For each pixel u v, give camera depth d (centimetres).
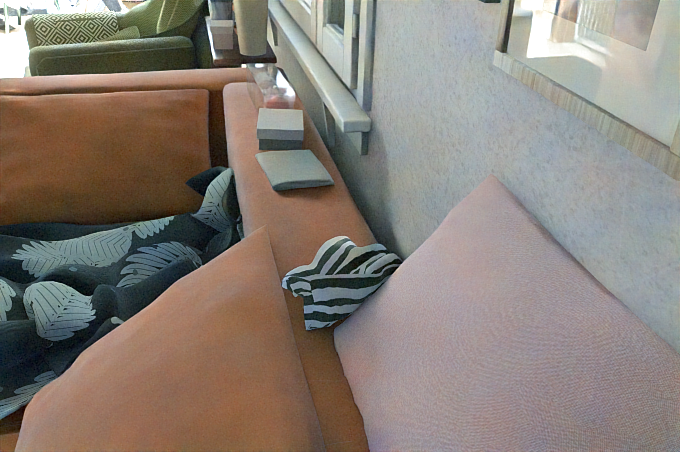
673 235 44.8
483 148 73.9
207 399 66.4
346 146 144.4
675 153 41.4
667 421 42.6
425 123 92.2
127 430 68.0
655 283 47.1
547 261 56.4
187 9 261.2
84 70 233.9
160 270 123.6
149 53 241.4
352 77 125.5
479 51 72.5
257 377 67.6
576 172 55.8
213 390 67.2
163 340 78.3
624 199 49.7
